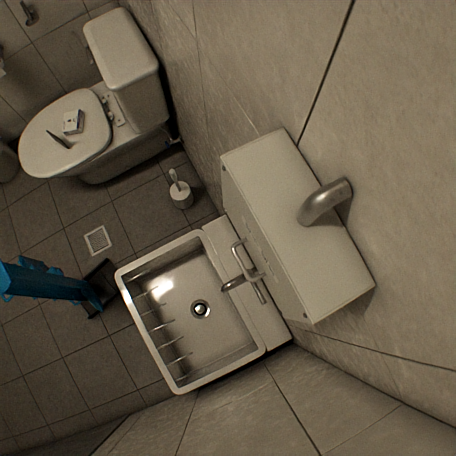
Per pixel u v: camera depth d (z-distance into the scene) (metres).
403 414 0.425
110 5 1.376
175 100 1.235
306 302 0.386
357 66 0.232
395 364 0.435
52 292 1.168
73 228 1.743
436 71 0.162
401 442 0.358
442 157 0.196
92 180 1.705
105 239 1.732
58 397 1.557
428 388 0.355
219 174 1.127
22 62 1.383
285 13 0.277
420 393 0.384
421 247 0.268
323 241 0.400
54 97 1.757
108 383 1.582
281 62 0.342
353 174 0.328
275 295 0.559
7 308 1.650
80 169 1.412
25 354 1.601
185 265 1.676
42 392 1.559
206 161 1.263
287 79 0.352
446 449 0.283
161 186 1.787
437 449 0.294
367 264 0.394
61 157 1.347
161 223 1.748
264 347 1.340
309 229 0.403
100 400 1.562
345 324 0.592
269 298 1.379
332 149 0.343
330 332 0.727
